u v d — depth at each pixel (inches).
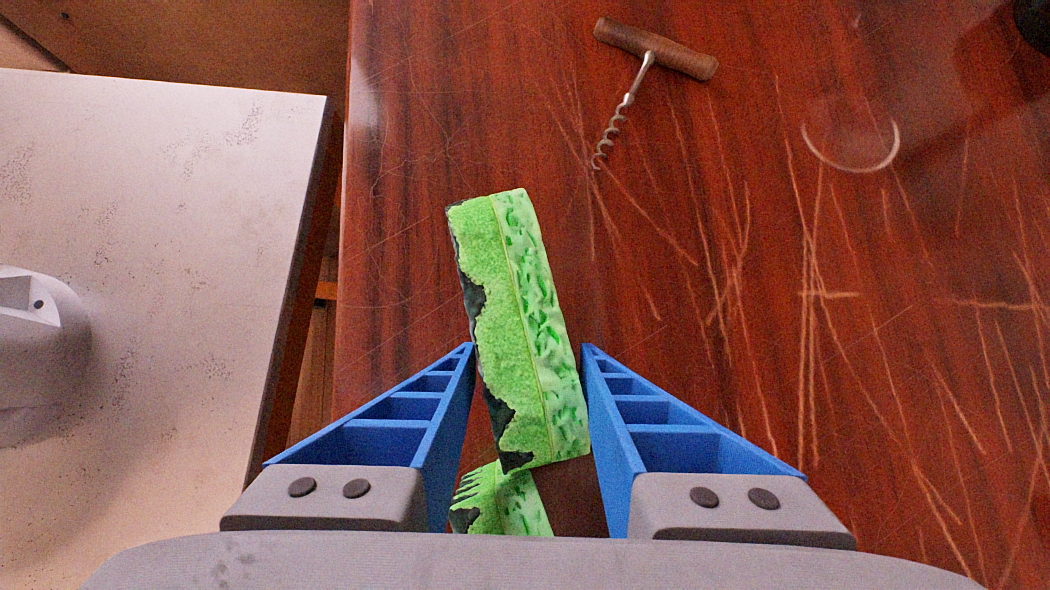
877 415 9.26
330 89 20.58
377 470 2.98
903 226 10.37
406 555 2.05
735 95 11.14
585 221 10.17
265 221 12.73
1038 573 8.59
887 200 10.52
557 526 8.56
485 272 5.41
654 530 2.52
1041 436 9.25
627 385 4.69
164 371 11.61
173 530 10.69
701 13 11.76
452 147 10.55
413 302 9.58
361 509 2.63
